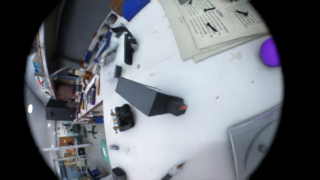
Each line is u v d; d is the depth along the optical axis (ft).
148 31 0.798
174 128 0.473
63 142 14.415
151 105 0.242
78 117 3.195
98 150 7.646
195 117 0.413
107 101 1.085
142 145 0.593
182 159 0.398
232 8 0.295
